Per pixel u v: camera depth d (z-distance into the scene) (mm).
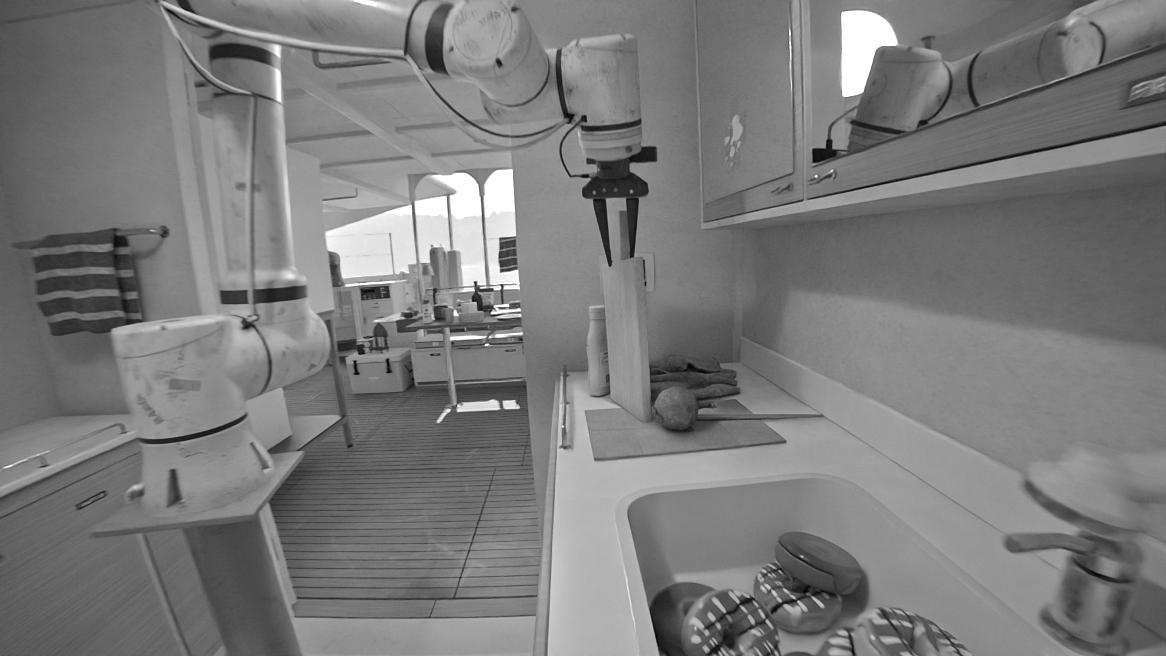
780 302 935
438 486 2323
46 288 999
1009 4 252
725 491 552
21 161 1004
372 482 2371
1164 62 180
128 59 970
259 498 643
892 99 373
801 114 541
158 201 1049
